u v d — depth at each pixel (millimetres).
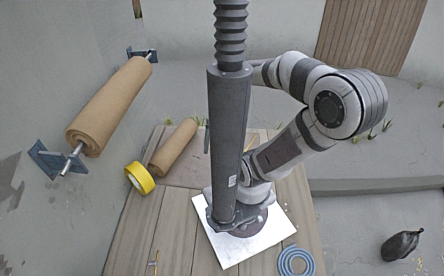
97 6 475
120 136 704
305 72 206
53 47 351
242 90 207
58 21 348
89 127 362
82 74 467
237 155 284
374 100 149
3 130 253
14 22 238
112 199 647
